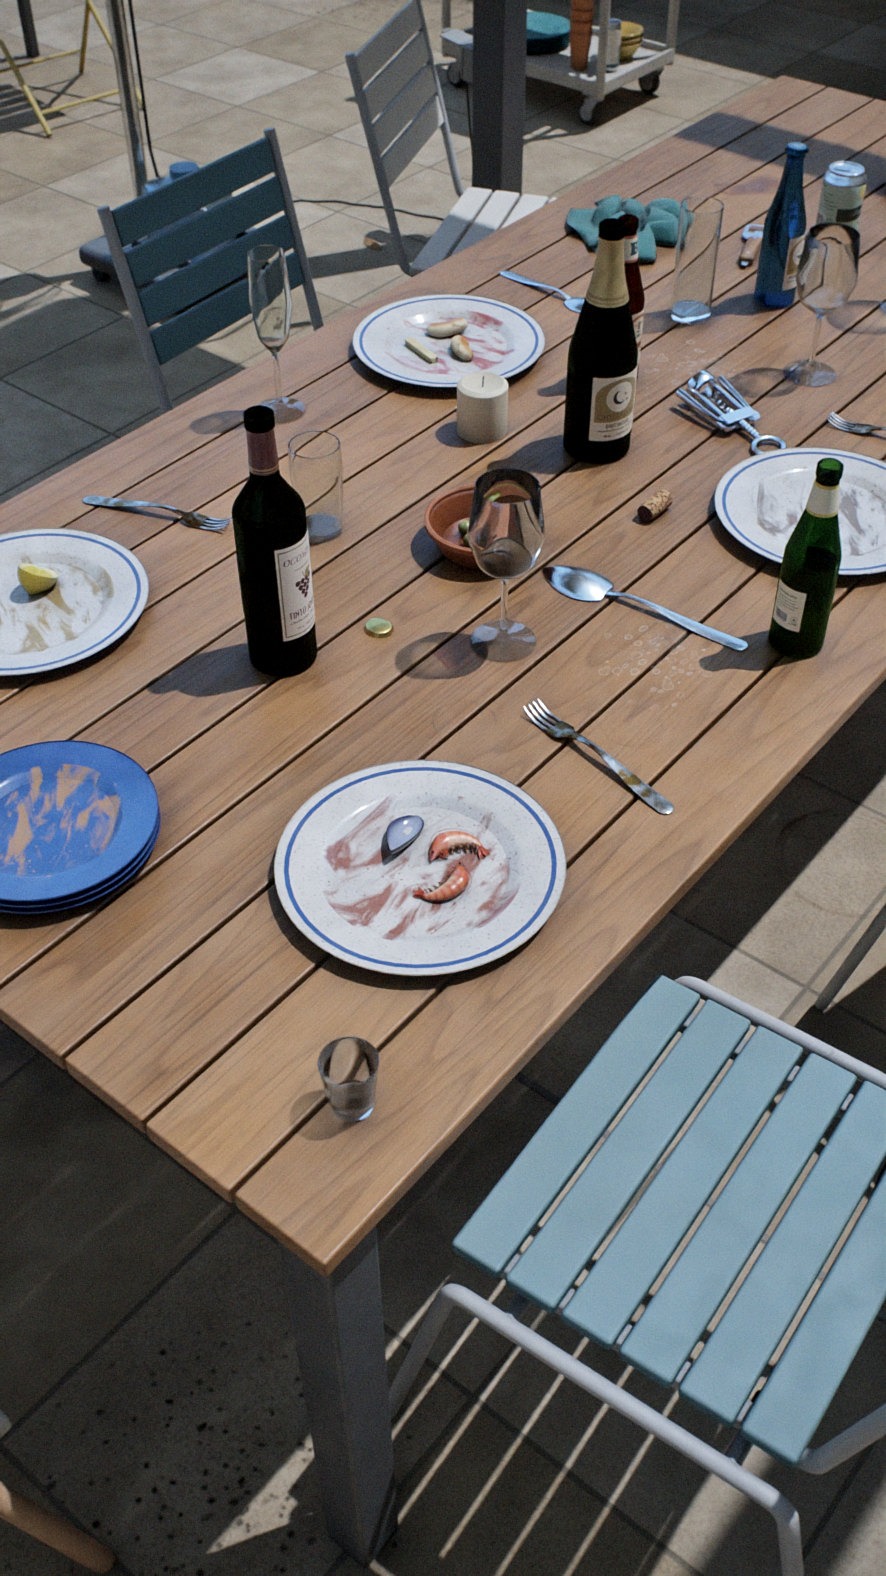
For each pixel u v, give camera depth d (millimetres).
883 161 2587
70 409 3450
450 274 2280
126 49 3594
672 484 1863
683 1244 1940
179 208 2355
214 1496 1716
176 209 2351
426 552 1762
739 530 1764
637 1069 1598
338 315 3771
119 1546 1677
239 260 2478
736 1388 1349
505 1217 1473
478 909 1358
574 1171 1517
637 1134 1540
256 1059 1248
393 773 1471
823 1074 1592
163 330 2388
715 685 1587
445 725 1544
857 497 1831
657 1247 1449
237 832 1436
